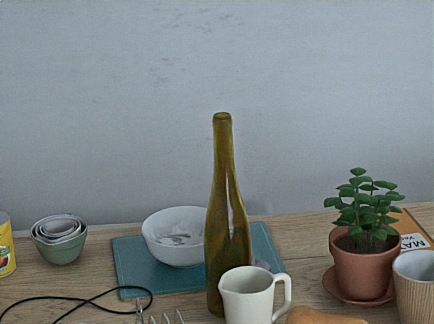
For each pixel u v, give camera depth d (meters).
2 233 1.955
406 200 2.703
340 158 2.634
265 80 2.528
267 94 2.543
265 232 2.083
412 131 2.624
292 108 2.565
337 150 2.624
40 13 2.403
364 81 2.556
